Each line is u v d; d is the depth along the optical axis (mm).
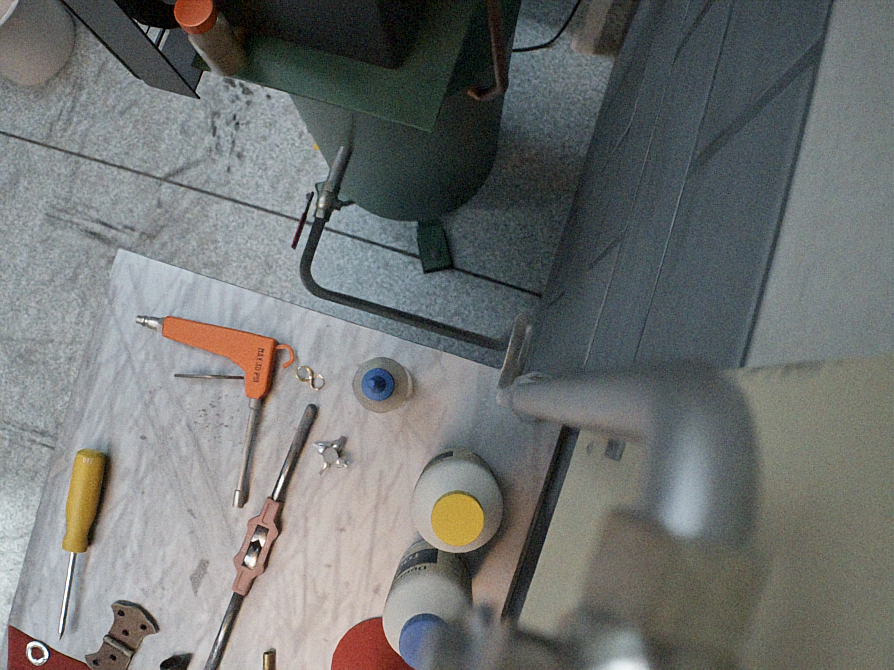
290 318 645
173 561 633
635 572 84
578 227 1183
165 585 632
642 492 93
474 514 448
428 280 1503
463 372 642
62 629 614
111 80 1528
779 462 166
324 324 644
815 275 245
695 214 440
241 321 645
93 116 1523
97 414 640
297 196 1512
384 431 639
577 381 179
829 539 133
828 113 272
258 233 1508
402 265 1504
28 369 1493
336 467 638
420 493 490
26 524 1474
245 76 651
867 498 125
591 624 85
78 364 1493
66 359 1494
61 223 1510
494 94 735
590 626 85
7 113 1524
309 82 651
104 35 572
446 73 651
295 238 934
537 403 250
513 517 635
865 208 221
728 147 407
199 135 1520
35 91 1527
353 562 633
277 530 622
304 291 1501
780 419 173
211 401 641
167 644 629
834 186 249
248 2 581
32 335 1497
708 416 92
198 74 684
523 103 1523
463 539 447
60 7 1464
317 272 1504
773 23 384
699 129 507
